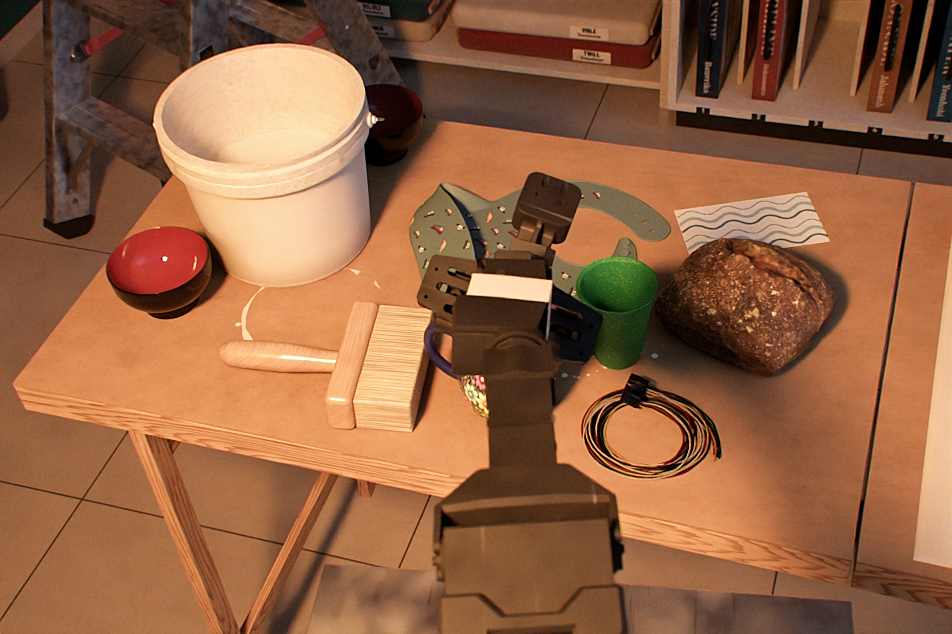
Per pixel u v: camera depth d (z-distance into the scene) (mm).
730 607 1172
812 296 1374
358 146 1444
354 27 2693
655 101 3072
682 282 1394
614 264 1372
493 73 3203
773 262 1382
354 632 1182
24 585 2237
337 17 2640
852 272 1479
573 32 3020
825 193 1578
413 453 1340
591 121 3037
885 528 1235
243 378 1433
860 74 2918
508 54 3135
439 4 3216
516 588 685
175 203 1657
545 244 1052
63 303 2727
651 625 1165
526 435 788
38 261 2827
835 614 1160
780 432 1324
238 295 1528
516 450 775
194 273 1523
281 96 1577
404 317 1417
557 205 1053
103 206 2945
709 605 1175
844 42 3008
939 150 2836
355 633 1181
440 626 675
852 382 1364
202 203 1463
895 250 1499
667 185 1611
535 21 3032
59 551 2281
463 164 1671
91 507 2343
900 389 1353
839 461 1294
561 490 730
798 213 1555
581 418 1356
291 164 1391
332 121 1578
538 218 1043
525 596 682
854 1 3029
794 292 1358
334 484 2337
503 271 950
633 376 1363
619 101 3083
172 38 2426
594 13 3012
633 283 1379
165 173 2536
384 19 3178
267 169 1387
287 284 1523
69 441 2457
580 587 680
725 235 1537
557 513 729
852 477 1279
